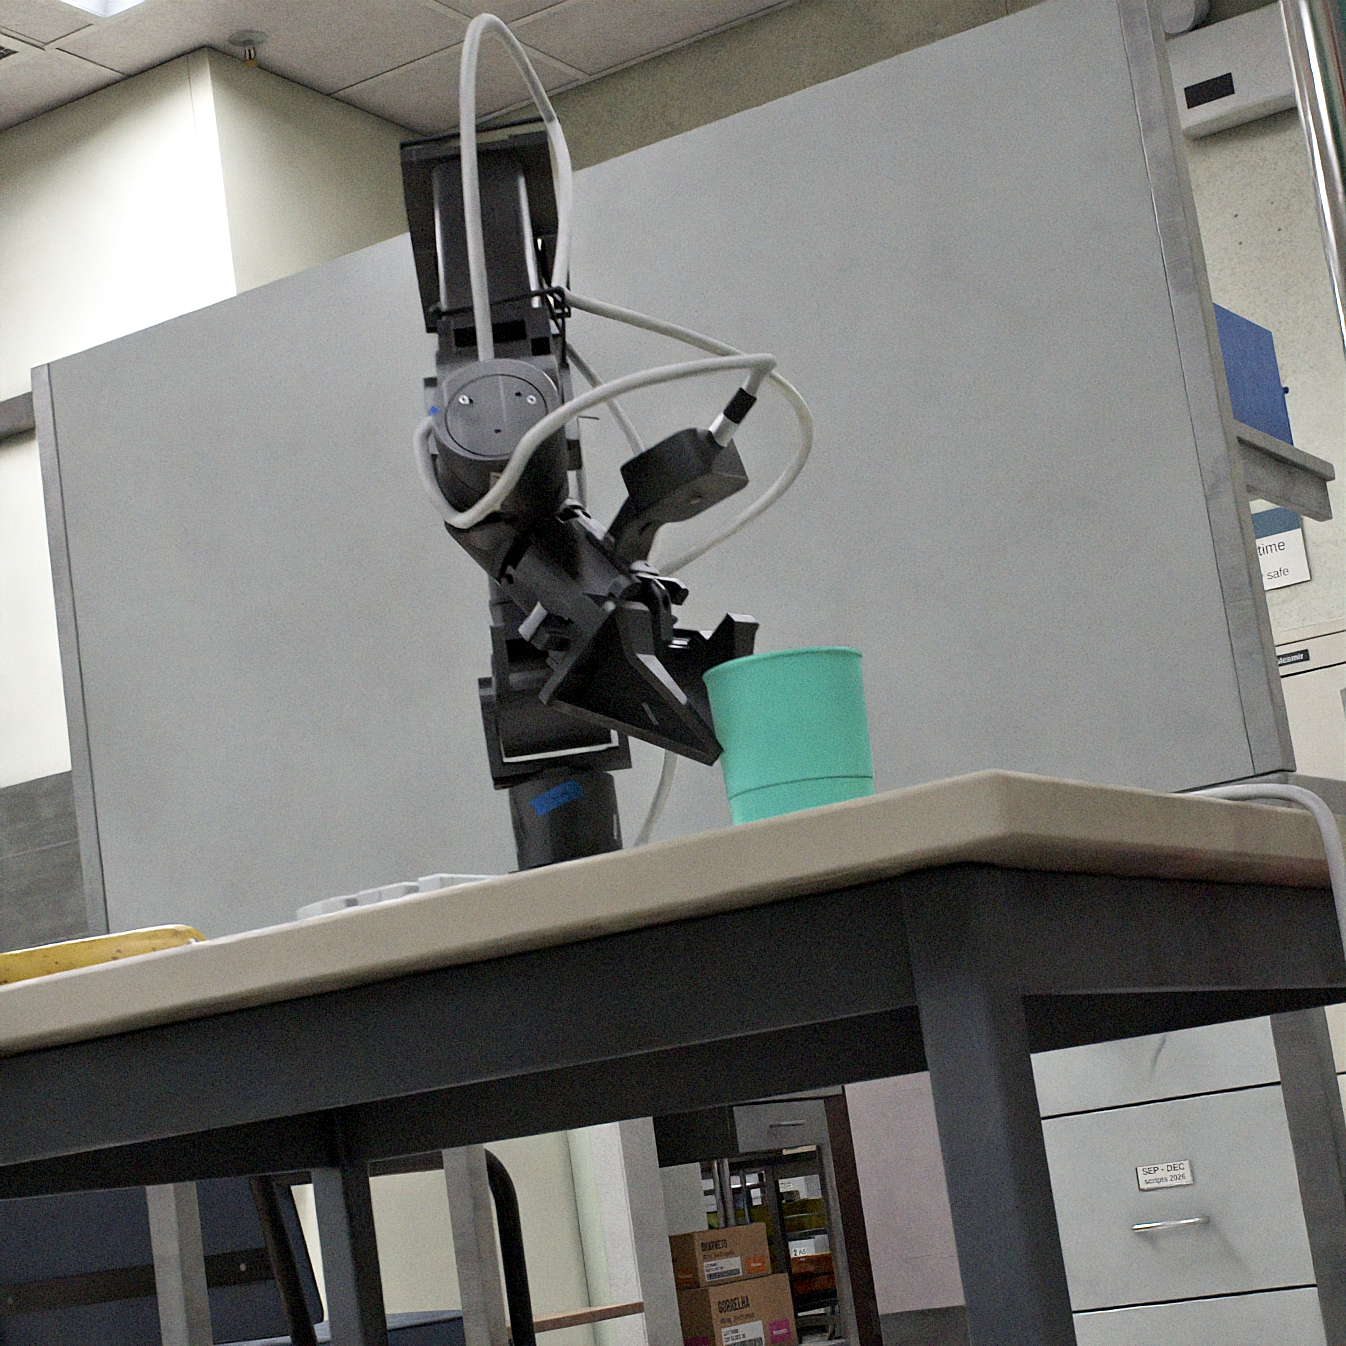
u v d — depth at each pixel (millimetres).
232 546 2755
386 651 2649
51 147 5669
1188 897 1319
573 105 5934
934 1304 8474
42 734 5558
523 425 1352
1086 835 1123
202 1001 1254
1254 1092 4353
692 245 2511
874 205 2421
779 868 1110
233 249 5417
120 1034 1332
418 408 2652
